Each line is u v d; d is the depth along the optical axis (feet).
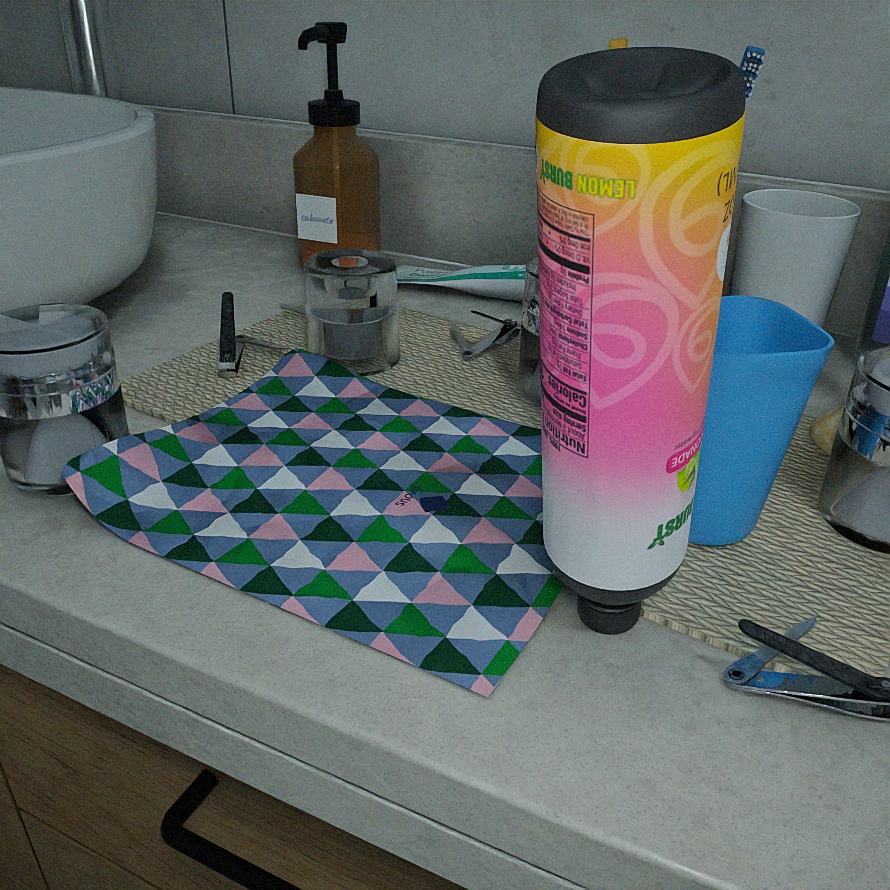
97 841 1.636
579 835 0.853
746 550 1.240
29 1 2.738
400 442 1.486
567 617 1.122
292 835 1.276
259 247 2.506
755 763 0.921
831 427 1.495
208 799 1.345
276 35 2.400
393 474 1.392
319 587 1.157
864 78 1.820
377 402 1.614
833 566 1.211
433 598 1.143
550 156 0.697
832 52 1.825
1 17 2.822
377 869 1.210
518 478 1.392
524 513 1.304
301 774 1.036
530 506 1.321
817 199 1.866
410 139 2.303
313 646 1.064
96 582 1.161
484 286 2.131
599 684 1.018
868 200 1.862
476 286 2.138
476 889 0.980
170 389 1.654
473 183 2.264
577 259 0.728
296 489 1.357
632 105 0.632
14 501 1.327
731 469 1.147
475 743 0.937
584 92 0.717
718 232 0.715
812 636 1.082
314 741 0.990
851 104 1.853
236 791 1.291
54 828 1.724
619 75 0.740
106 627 1.090
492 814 0.901
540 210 0.751
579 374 0.801
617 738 0.948
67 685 1.212
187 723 1.105
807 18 1.817
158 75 2.644
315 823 1.229
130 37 2.626
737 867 0.812
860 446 1.196
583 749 0.933
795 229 1.702
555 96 0.669
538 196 0.750
